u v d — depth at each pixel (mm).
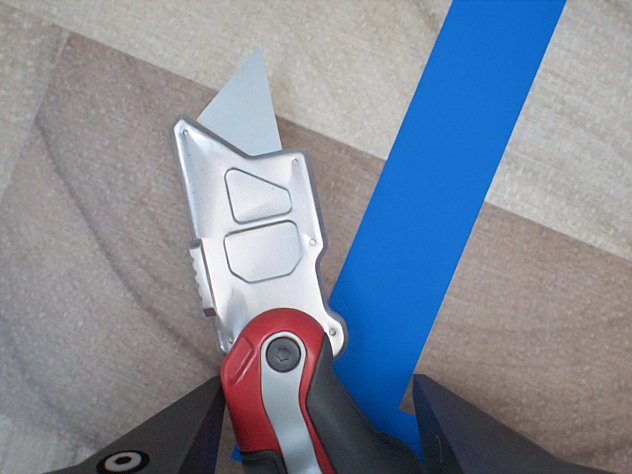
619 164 135
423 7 134
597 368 135
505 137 134
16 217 132
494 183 134
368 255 134
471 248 134
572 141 135
